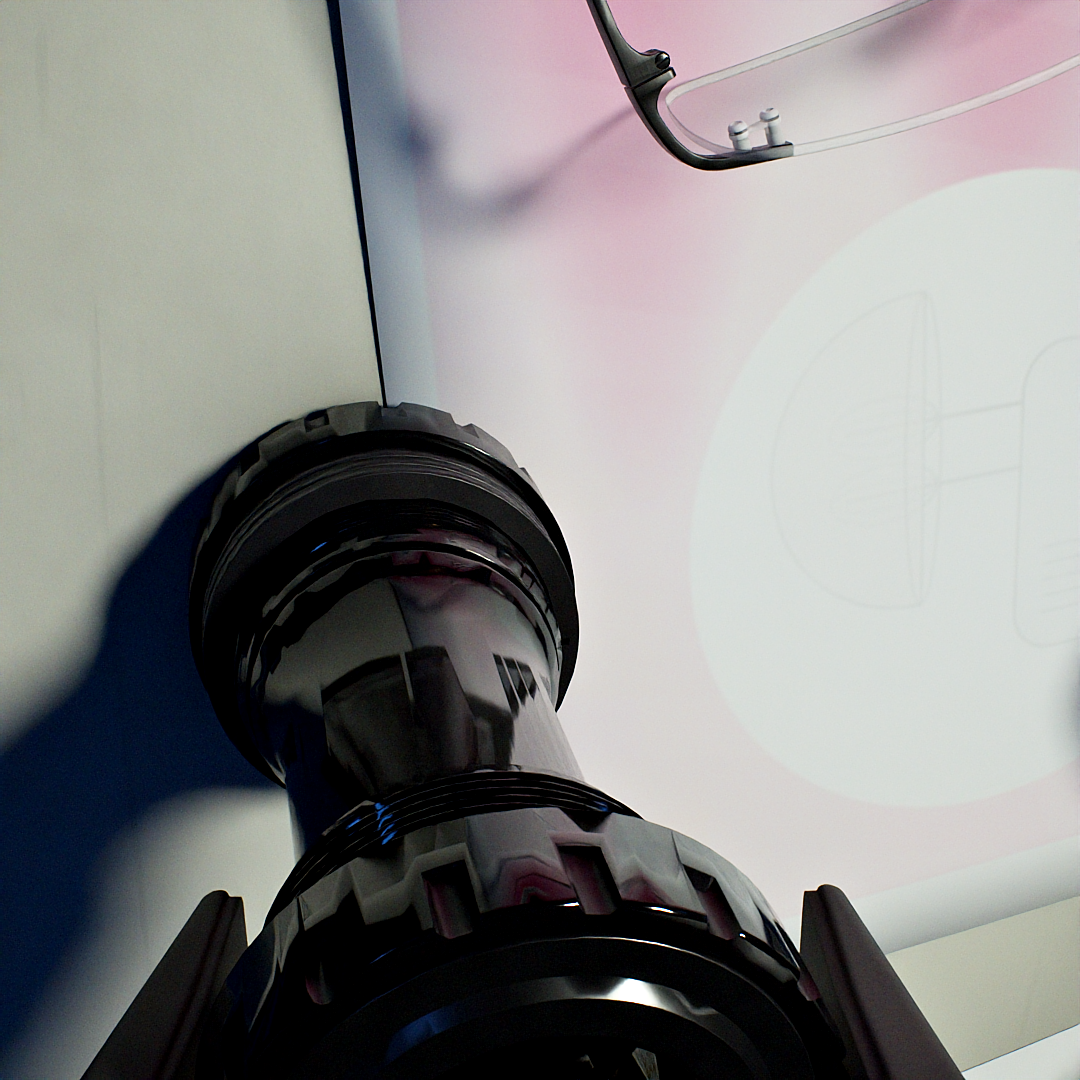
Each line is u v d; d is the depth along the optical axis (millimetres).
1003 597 212
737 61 172
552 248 174
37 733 177
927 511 203
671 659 199
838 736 212
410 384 175
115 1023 195
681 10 168
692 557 195
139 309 163
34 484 167
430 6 159
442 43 161
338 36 159
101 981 192
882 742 215
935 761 219
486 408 179
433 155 166
